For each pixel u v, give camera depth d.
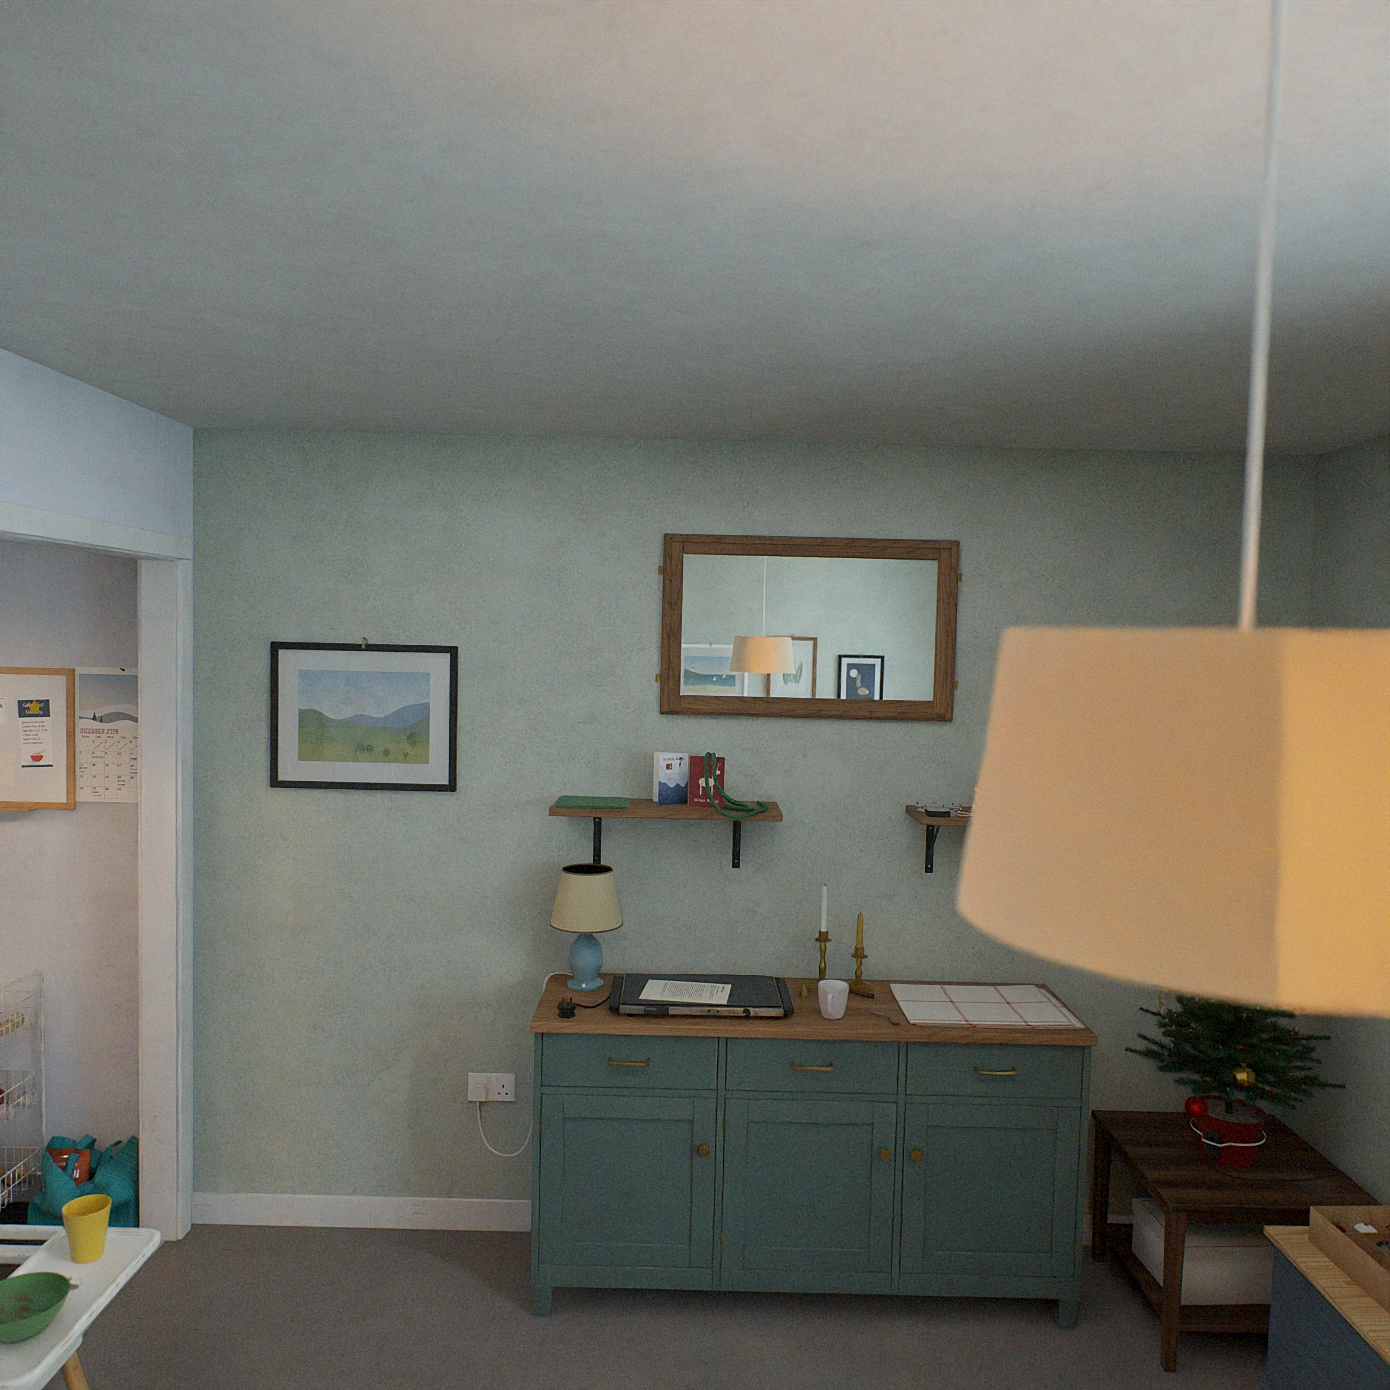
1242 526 3.266
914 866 3.322
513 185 1.435
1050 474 3.259
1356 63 1.087
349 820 3.318
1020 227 1.536
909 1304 3.050
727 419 2.939
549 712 3.299
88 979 3.447
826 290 1.834
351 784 3.294
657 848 3.321
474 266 1.757
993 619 3.282
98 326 2.167
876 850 3.320
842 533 3.269
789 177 1.389
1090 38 1.054
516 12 1.034
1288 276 1.710
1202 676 0.584
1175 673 0.592
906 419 2.882
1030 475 3.259
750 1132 2.924
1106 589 3.277
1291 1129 3.307
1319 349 2.119
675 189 1.435
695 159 1.343
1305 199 1.417
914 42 1.069
